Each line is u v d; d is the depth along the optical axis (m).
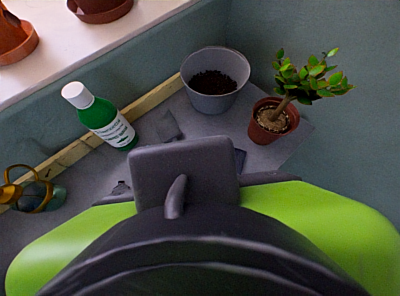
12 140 0.305
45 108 0.305
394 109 0.314
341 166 0.492
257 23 0.411
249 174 0.079
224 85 0.479
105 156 0.418
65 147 0.396
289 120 0.352
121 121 0.337
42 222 0.360
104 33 0.317
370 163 0.417
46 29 0.334
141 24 0.322
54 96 0.301
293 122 0.346
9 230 0.357
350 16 0.280
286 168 0.724
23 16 0.361
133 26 0.321
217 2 0.400
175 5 0.344
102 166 0.407
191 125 0.442
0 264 0.331
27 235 0.351
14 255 0.337
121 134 0.354
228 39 0.514
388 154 0.372
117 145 0.381
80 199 0.376
